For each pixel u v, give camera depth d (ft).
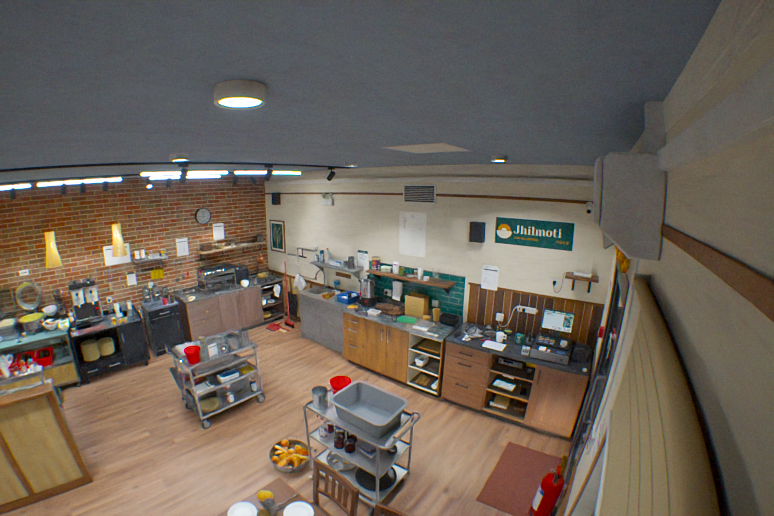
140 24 1.307
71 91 1.967
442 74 2.478
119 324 12.773
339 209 17.074
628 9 1.098
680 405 0.960
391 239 15.220
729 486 0.519
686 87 1.508
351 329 14.916
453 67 2.299
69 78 1.716
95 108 2.565
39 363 9.639
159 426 9.784
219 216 18.800
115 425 9.260
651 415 1.581
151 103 2.785
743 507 0.403
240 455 9.070
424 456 9.351
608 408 3.758
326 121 4.477
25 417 5.249
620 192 2.650
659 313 1.950
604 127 3.771
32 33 1.016
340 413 7.563
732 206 0.973
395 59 2.189
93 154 5.404
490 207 12.055
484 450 9.381
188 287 17.471
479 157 9.391
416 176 13.934
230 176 19.080
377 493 6.827
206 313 16.579
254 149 7.308
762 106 0.554
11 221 9.733
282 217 20.330
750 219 0.798
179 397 11.755
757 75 0.548
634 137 4.092
